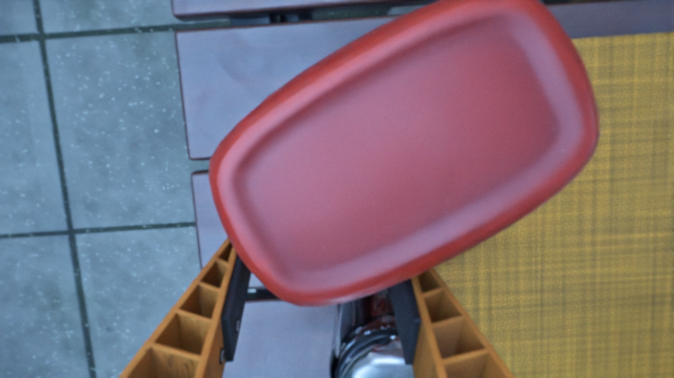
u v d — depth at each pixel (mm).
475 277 260
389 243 90
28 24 941
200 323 97
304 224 90
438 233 89
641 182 251
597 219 254
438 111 86
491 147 86
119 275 1019
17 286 1025
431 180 88
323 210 90
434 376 90
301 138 88
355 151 88
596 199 253
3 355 1050
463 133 86
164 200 992
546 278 260
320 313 266
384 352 138
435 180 88
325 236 91
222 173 89
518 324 264
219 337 98
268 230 91
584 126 84
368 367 139
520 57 84
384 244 90
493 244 257
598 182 251
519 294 261
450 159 87
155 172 983
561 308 262
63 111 966
